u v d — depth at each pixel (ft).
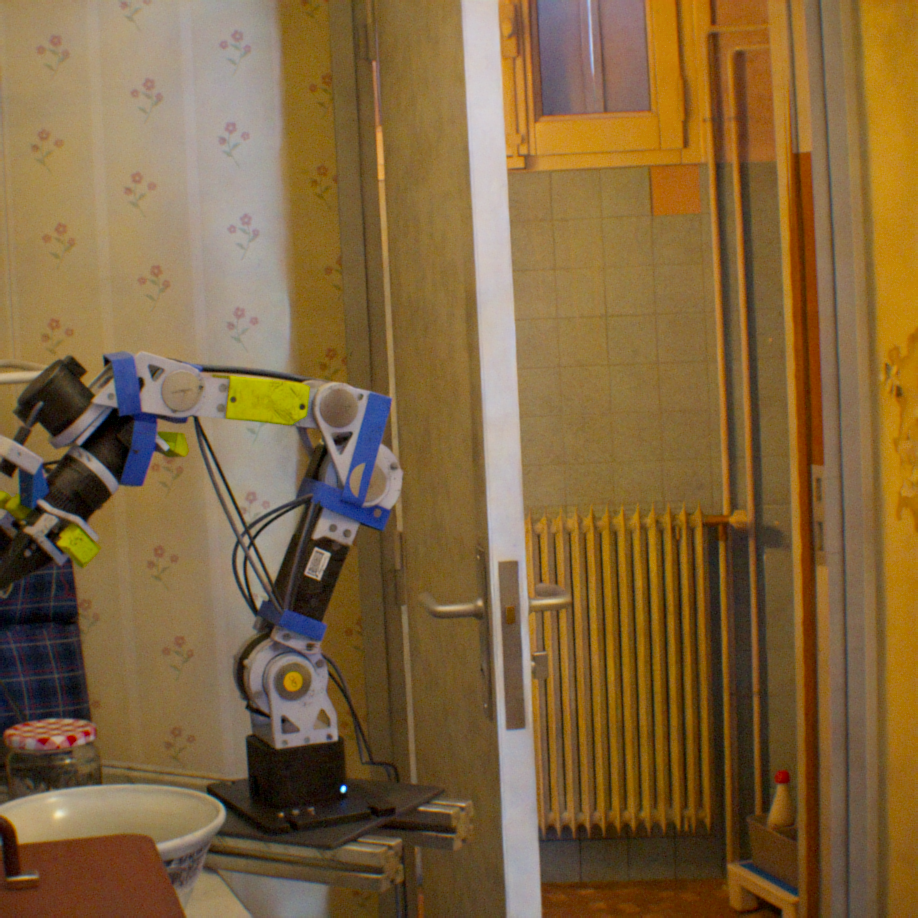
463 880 7.857
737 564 13.924
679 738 13.781
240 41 8.701
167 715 8.785
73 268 8.517
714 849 14.131
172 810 4.929
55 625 8.559
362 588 9.032
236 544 5.845
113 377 5.563
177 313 8.687
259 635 5.829
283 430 8.886
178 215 8.660
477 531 6.965
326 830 5.556
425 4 7.376
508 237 6.670
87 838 4.316
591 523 13.633
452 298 7.188
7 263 8.417
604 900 13.802
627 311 13.853
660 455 13.919
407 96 8.014
